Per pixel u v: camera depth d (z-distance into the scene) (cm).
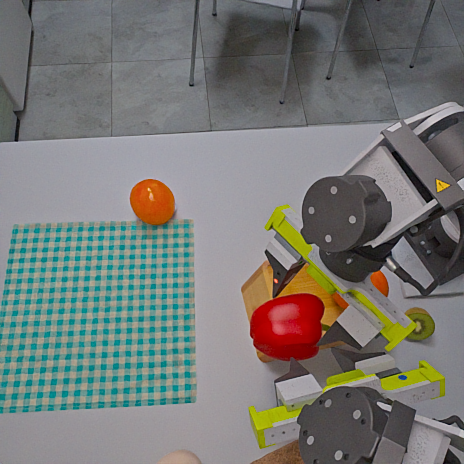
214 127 197.0
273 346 47.8
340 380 38.9
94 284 75.0
